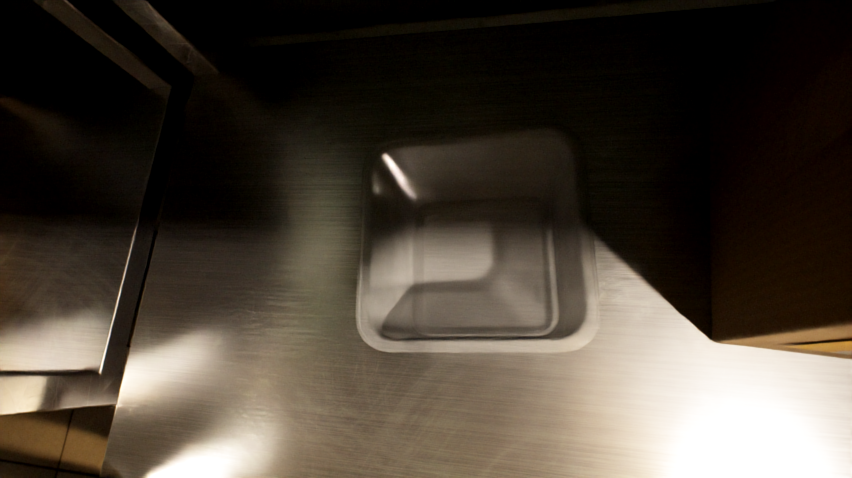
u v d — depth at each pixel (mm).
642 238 416
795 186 274
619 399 385
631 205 426
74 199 601
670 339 389
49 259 582
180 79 635
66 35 640
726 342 365
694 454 363
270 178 521
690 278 399
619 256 416
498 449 394
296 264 484
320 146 518
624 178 435
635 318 399
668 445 368
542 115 471
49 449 732
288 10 559
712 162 411
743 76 361
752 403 364
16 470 734
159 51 597
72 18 499
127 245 562
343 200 493
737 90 370
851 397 351
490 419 402
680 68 453
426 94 507
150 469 456
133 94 631
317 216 494
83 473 710
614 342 398
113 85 644
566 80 476
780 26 311
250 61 575
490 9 533
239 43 628
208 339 482
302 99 542
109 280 554
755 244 316
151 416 471
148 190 584
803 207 264
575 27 490
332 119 525
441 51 519
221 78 578
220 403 459
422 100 506
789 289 273
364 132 511
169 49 539
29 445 742
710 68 446
